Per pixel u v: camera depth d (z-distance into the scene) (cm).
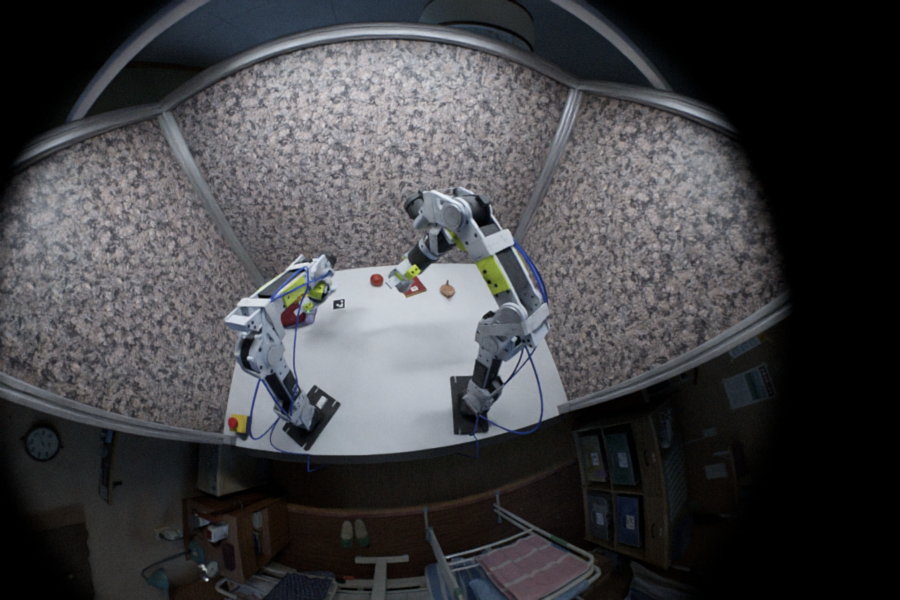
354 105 32.4
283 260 84.5
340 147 44.4
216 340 60.5
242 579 36.0
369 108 33.7
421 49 16.9
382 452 54.4
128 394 22.7
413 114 35.6
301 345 74.6
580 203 37.9
